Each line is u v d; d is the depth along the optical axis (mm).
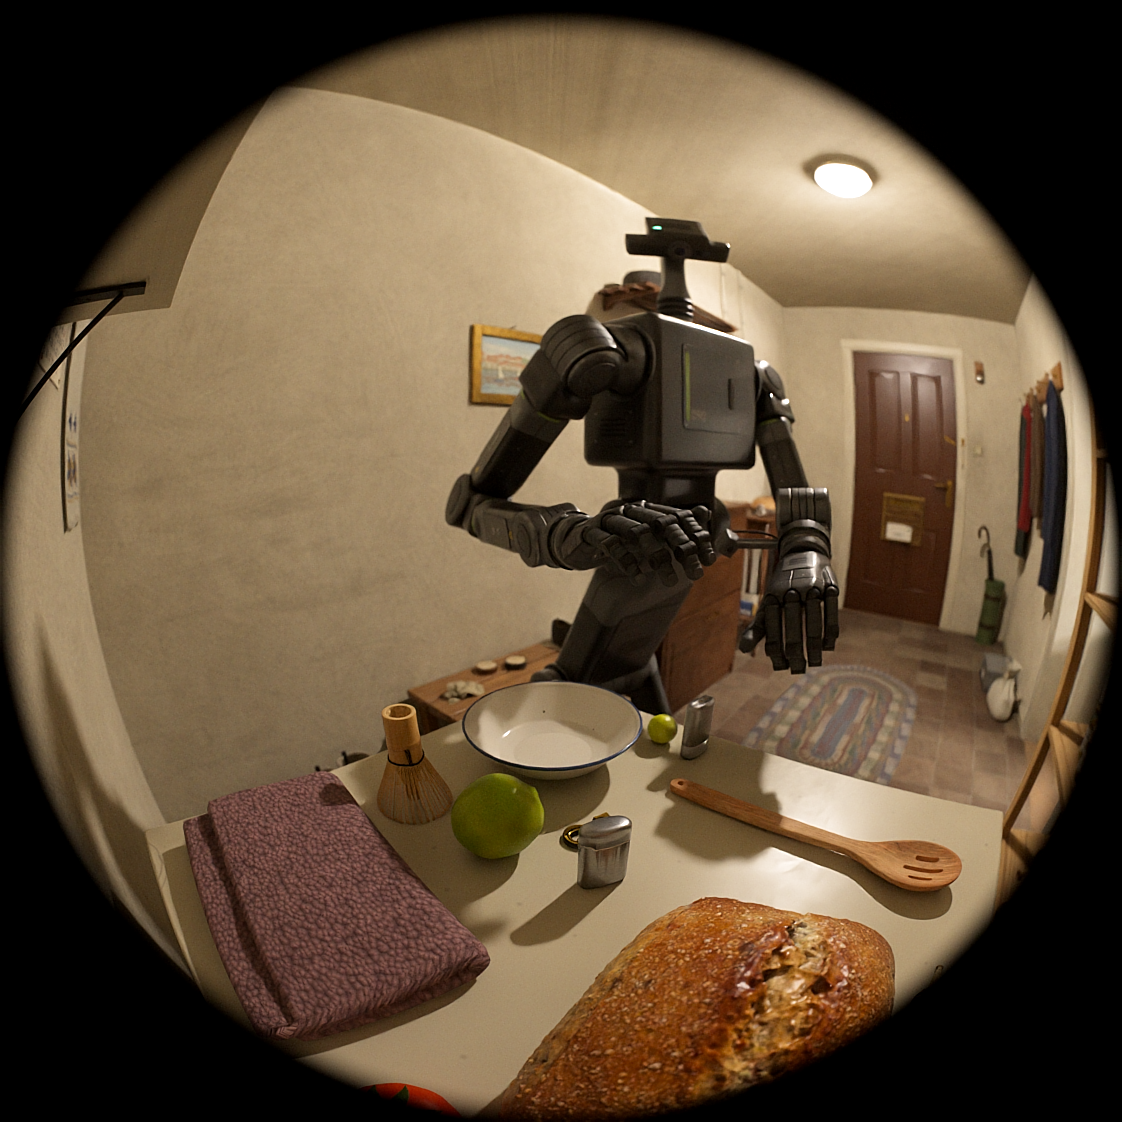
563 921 289
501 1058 171
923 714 1958
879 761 1667
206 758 1042
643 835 380
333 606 1308
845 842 316
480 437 1587
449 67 846
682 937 191
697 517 441
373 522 1364
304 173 922
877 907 250
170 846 287
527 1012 208
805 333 3390
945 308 2399
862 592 3506
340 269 1114
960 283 1887
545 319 1693
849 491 3428
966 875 241
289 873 262
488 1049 177
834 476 3506
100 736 528
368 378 1266
